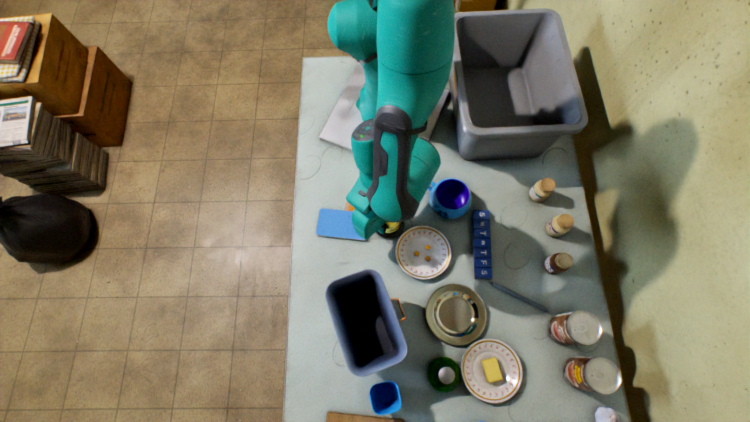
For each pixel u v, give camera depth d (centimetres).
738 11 66.4
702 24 73.6
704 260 74.0
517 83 119.3
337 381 92.8
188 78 213.8
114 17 229.3
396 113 57.3
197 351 166.8
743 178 65.9
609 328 95.6
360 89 117.8
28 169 169.4
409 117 57.6
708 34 72.4
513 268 100.9
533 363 93.3
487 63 119.3
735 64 67.1
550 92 105.9
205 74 214.5
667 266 83.4
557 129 91.4
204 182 192.9
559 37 100.6
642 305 91.5
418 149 74.4
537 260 101.5
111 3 233.0
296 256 103.0
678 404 81.1
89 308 173.6
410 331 96.3
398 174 64.9
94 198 191.2
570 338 86.0
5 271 179.8
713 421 72.7
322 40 220.6
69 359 166.6
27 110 154.8
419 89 55.6
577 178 108.9
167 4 231.9
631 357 95.8
